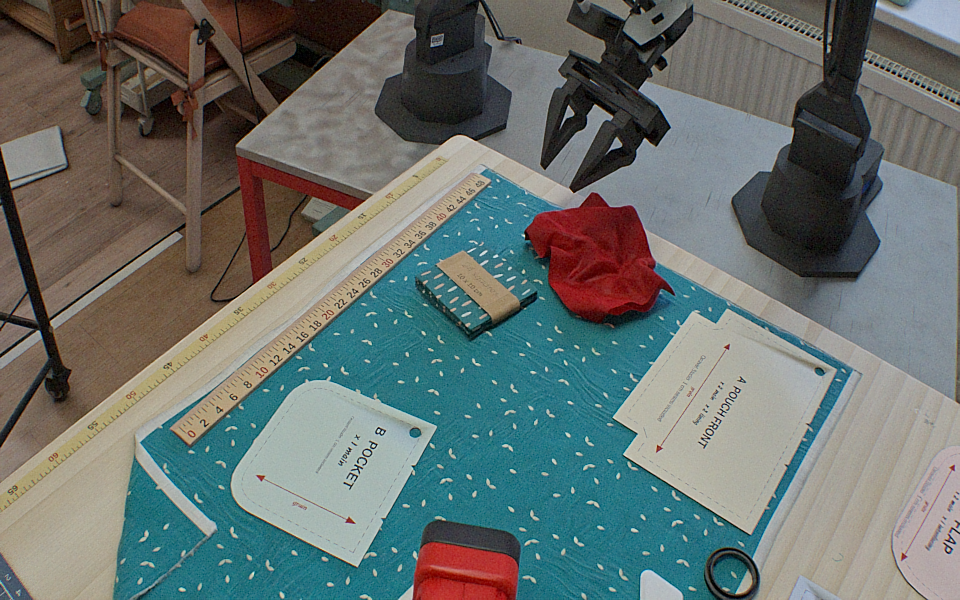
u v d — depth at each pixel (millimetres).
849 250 1150
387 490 806
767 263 1139
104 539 755
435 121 1328
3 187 1715
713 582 736
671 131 1353
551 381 908
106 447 828
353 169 1256
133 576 724
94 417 853
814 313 1074
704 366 925
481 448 846
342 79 1432
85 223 2571
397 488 808
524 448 847
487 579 608
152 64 2282
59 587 717
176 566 741
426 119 1328
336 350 930
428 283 982
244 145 1294
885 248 1171
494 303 962
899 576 745
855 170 1151
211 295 2356
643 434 859
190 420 850
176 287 2384
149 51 2347
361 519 783
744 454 843
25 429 2015
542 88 1428
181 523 771
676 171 1278
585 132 1341
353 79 1433
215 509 785
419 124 1325
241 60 2258
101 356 2194
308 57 2857
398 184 1136
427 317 968
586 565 757
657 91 1437
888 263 1148
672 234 1175
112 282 2386
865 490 814
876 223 1211
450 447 845
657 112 913
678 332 959
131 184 2711
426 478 819
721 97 2076
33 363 2166
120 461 817
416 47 1305
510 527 784
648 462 835
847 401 895
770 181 1175
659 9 948
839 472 830
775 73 1949
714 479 822
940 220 1224
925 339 1046
